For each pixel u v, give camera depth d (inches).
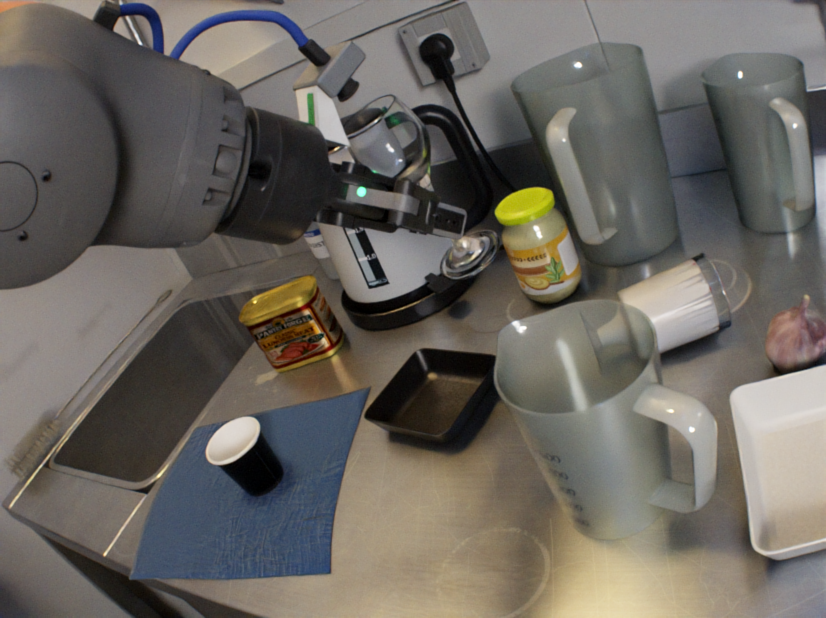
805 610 10.11
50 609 31.86
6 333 33.68
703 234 23.96
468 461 19.26
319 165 12.92
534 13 27.09
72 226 8.47
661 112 27.32
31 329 35.55
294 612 16.43
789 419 14.56
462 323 26.08
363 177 13.52
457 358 22.82
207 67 35.21
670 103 27.36
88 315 40.06
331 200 13.23
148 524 22.59
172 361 41.83
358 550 17.78
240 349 44.07
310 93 13.68
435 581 15.73
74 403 37.91
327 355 28.12
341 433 23.02
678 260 23.28
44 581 32.19
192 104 10.51
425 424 21.51
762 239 21.88
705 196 26.31
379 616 15.34
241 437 22.59
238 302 40.80
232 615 18.25
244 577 18.30
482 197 27.85
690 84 26.35
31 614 30.35
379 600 15.83
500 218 22.92
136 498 24.62
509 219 22.56
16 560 30.71
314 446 23.00
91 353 39.88
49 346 36.73
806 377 14.18
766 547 11.78
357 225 14.59
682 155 28.07
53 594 32.50
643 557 13.66
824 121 23.76
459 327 25.92
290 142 12.54
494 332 24.59
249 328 27.52
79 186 8.20
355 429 22.92
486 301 26.74
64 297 38.34
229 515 21.37
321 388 26.30
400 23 29.72
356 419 23.39
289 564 18.18
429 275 27.29
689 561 12.91
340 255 27.55
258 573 18.27
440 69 27.73
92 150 8.17
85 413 34.82
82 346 39.26
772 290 19.33
